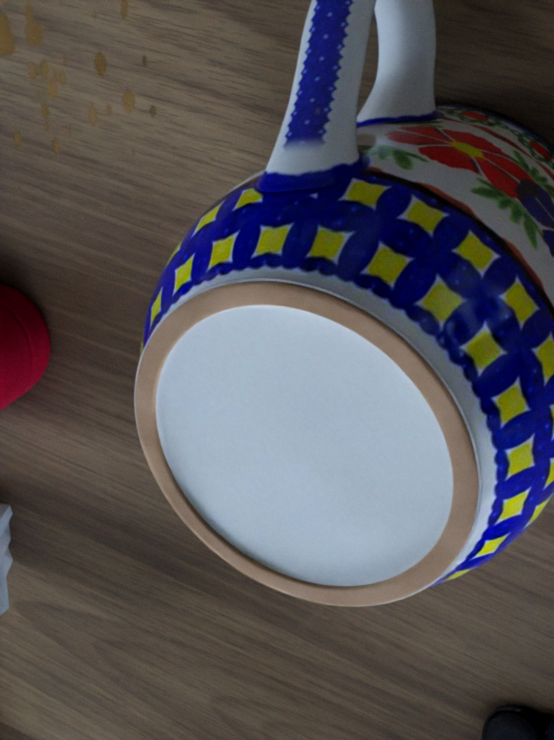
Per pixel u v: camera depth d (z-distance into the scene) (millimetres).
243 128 239
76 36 248
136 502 328
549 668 280
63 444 331
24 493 355
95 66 250
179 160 252
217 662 352
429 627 294
